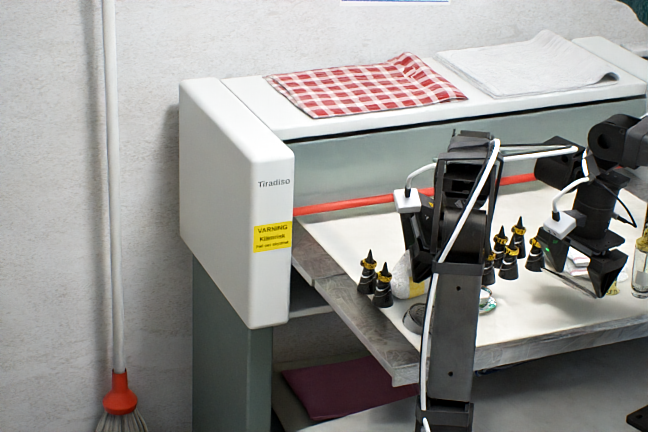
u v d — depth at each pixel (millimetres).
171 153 2649
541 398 2138
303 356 2985
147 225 2693
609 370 2223
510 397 2136
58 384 2760
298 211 2412
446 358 1831
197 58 2589
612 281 2145
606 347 2290
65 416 2798
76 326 2721
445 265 1784
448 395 1833
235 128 2330
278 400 2717
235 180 2310
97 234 2656
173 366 2856
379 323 2138
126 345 2787
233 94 2490
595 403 2132
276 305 2356
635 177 2711
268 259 2310
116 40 2509
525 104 2548
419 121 2467
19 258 2610
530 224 2488
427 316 1795
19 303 2649
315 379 2770
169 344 2829
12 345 2681
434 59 2724
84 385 2786
